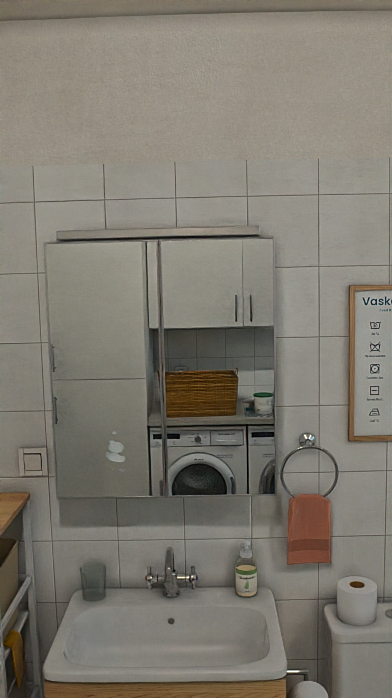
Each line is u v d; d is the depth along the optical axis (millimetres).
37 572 1988
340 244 1858
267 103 1814
